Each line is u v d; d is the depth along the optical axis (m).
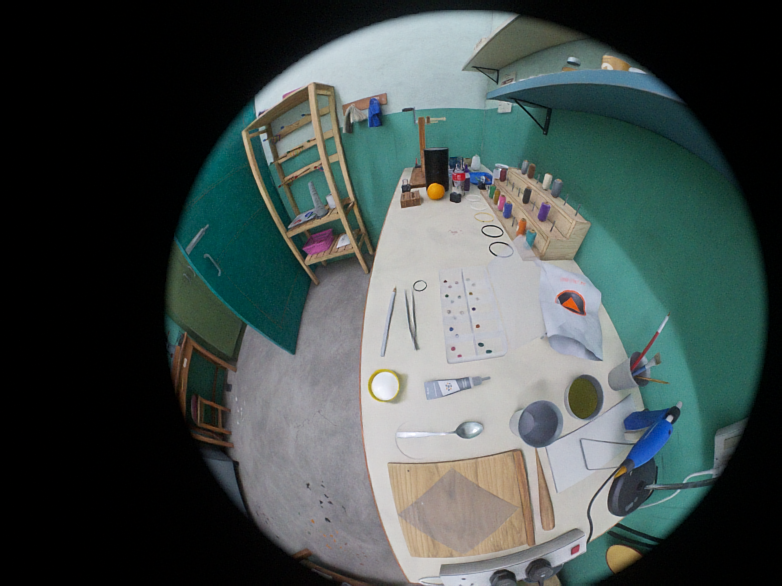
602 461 0.187
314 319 1.154
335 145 0.674
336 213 0.901
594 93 0.084
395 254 0.441
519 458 0.198
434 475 0.188
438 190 0.581
